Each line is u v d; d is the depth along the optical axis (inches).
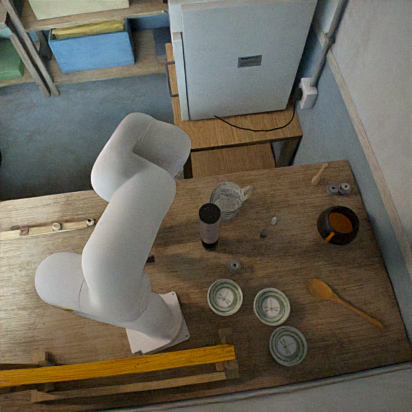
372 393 19.97
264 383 32.93
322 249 38.51
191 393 32.66
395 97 32.22
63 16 75.22
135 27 96.89
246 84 53.31
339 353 33.93
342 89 42.35
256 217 40.27
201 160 76.96
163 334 31.85
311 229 39.54
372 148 37.69
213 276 37.38
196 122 59.99
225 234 39.42
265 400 25.04
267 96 56.46
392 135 33.64
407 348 33.90
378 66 34.24
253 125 59.52
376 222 38.79
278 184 42.10
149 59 92.54
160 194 18.73
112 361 24.24
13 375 23.82
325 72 47.05
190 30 43.28
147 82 95.32
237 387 32.83
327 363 33.56
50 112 91.38
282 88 55.21
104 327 35.34
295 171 42.84
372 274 37.23
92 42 83.69
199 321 35.44
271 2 41.11
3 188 81.81
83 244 39.19
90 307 18.34
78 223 39.87
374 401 17.48
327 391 24.34
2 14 70.29
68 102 92.72
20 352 34.32
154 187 18.61
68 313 35.98
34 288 37.13
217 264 37.93
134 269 16.19
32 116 90.94
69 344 34.67
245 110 58.93
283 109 60.87
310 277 37.20
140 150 21.18
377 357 33.64
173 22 43.37
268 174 42.72
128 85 94.95
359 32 36.75
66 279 18.39
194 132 59.10
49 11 73.46
